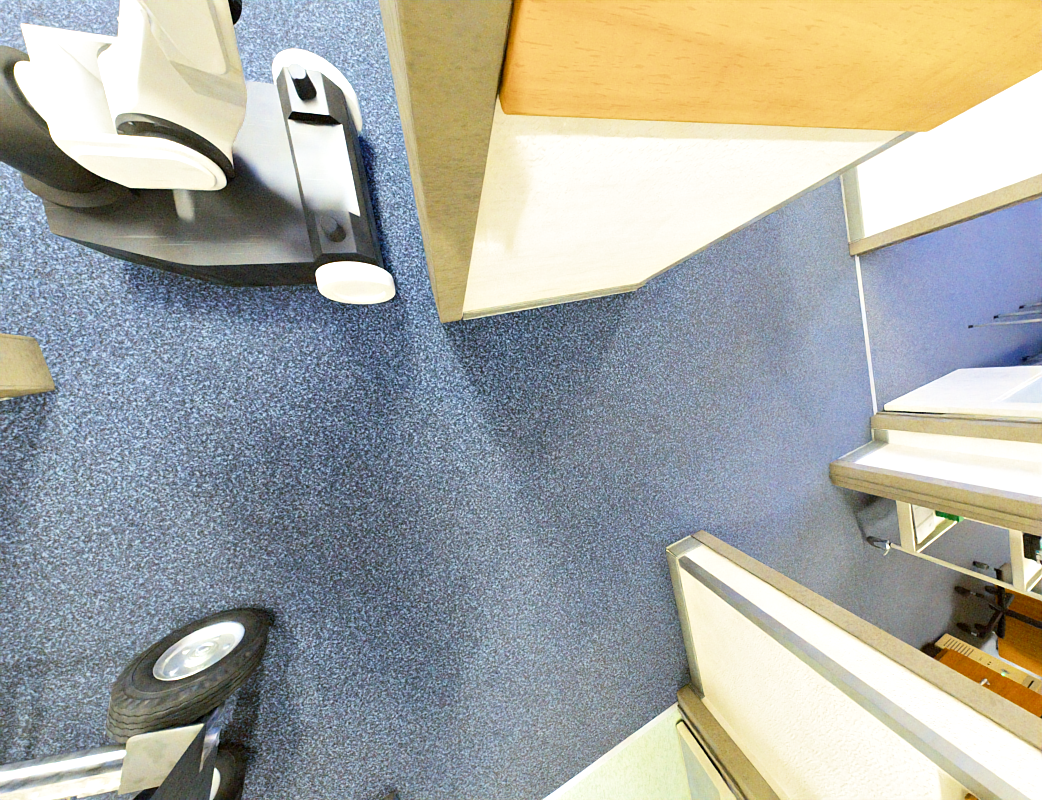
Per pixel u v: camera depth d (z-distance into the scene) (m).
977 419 1.325
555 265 0.653
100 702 0.681
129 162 0.461
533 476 1.008
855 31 0.226
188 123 0.455
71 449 0.658
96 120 0.454
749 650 0.902
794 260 1.405
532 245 0.518
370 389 0.845
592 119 0.273
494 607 0.973
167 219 0.575
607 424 1.096
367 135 0.829
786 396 1.407
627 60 0.205
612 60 0.203
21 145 0.429
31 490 0.640
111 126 0.476
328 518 0.818
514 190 0.350
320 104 0.615
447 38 0.174
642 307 1.135
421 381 0.888
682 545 1.185
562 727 1.062
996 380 1.602
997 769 0.496
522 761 1.016
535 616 1.020
